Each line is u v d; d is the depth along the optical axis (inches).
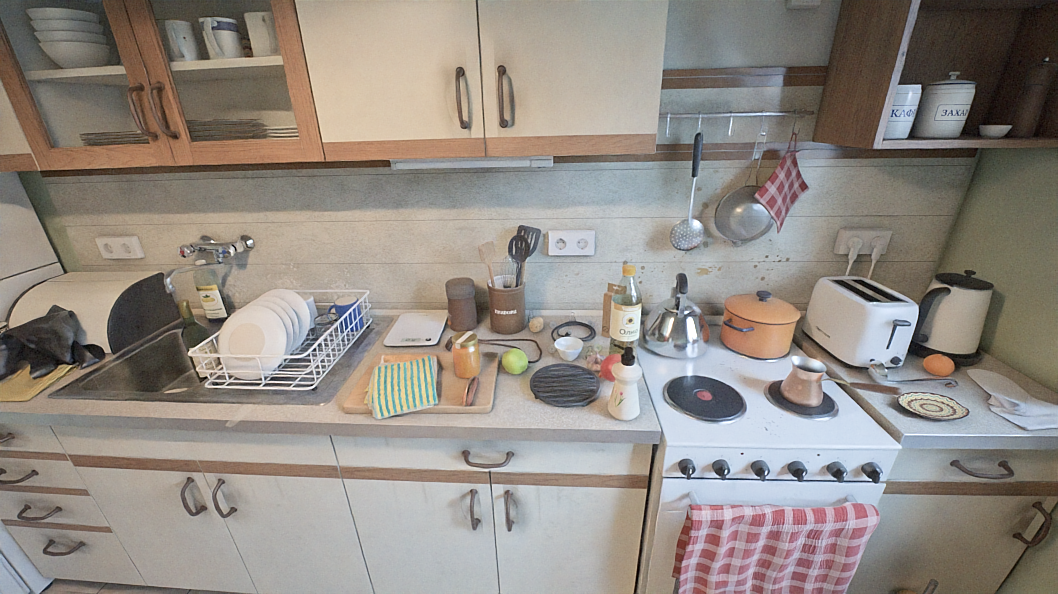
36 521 50.28
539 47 35.37
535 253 55.14
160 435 42.76
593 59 35.46
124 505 47.67
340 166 52.21
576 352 45.85
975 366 43.62
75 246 59.11
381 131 38.89
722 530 35.59
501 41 35.37
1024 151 42.56
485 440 40.11
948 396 39.25
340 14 35.30
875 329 41.51
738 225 48.04
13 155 41.96
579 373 43.68
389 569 48.94
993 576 43.34
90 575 53.94
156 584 53.61
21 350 47.90
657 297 56.50
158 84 38.07
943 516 40.39
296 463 43.19
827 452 35.42
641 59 35.23
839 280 47.77
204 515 47.34
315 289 59.35
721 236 52.67
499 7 34.40
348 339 53.30
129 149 41.03
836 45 43.34
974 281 42.53
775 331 45.53
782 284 54.64
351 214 54.63
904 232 50.98
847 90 41.79
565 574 47.24
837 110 43.33
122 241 57.42
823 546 35.82
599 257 54.80
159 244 58.12
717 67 45.62
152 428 40.16
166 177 54.21
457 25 35.10
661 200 51.40
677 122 47.81
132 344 52.96
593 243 53.28
